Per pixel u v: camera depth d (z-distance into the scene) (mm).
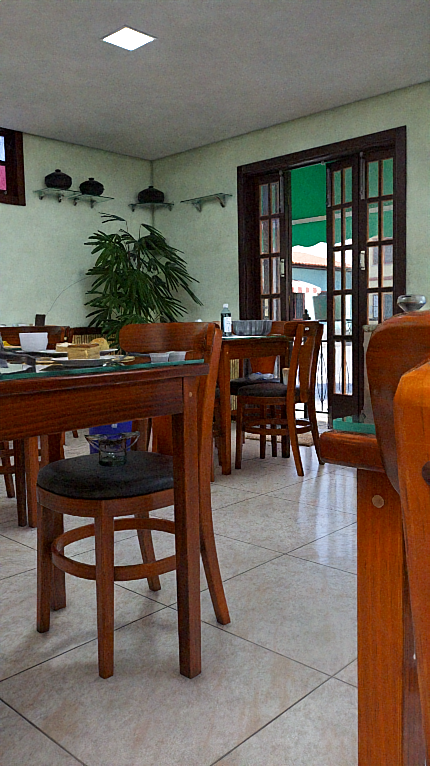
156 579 2111
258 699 1498
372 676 563
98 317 5409
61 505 1632
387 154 4555
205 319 5786
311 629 1832
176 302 6031
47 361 1514
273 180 5264
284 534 2656
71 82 4112
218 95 4402
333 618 1897
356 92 4401
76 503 1602
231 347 3688
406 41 3610
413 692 558
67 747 1341
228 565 2329
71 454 4407
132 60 3790
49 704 1495
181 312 5995
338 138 4710
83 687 1563
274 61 3848
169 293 5495
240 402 3805
